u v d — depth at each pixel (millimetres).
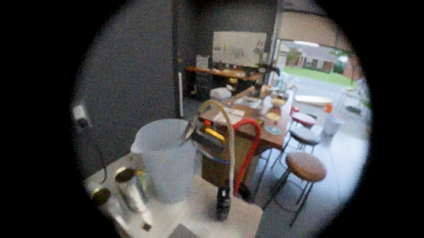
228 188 396
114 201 277
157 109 715
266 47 2961
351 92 3878
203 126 322
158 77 661
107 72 448
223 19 3176
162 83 694
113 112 512
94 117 449
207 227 373
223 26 3246
